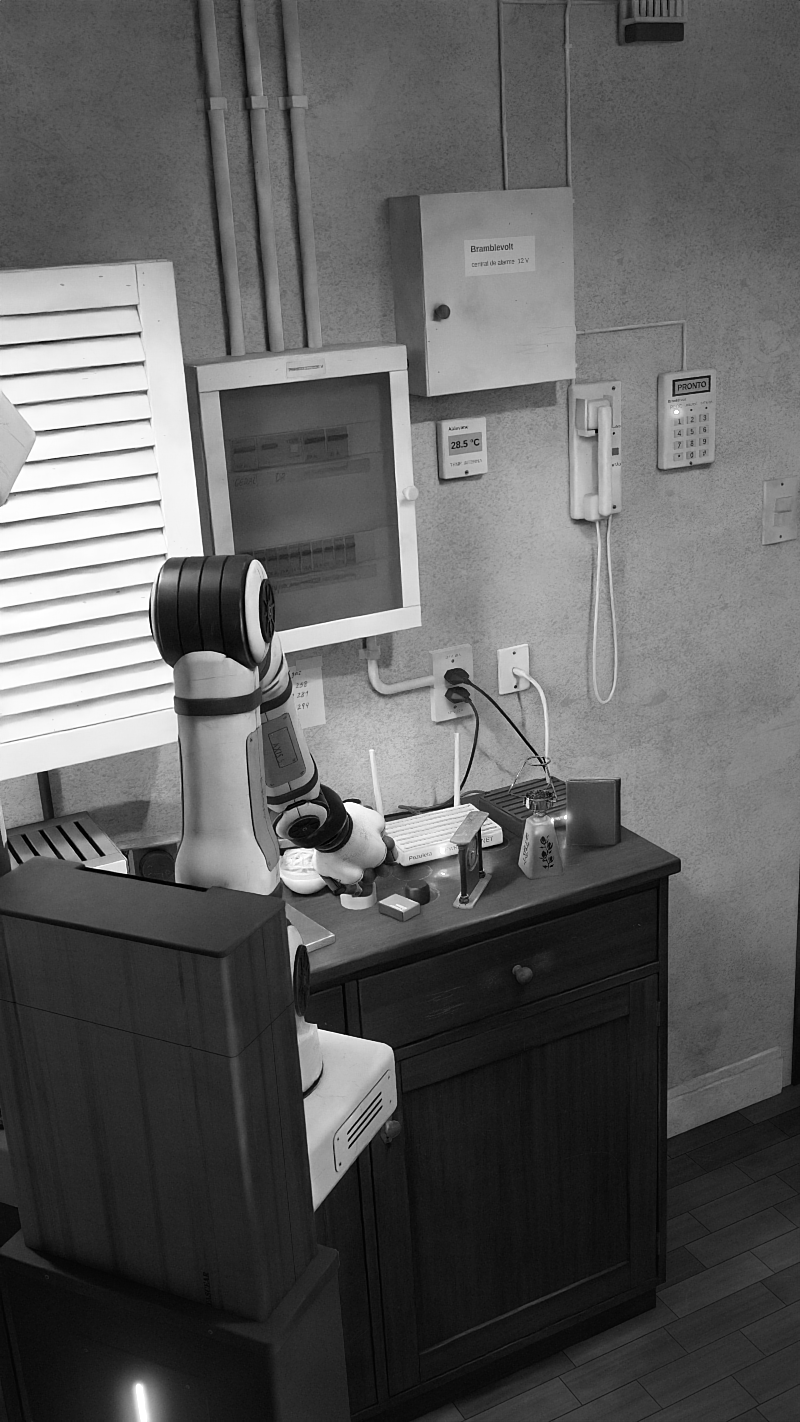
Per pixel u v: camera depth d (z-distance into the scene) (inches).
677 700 101.98
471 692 92.98
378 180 81.12
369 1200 80.49
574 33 84.29
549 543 93.23
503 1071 82.96
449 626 91.39
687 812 105.36
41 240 73.56
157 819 85.50
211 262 77.95
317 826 63.96
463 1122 82.59
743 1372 90.21
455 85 81.72
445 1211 83.81
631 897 83.57
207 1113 44.92
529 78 83.73
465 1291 86.34
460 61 81.47
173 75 74.39
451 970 78.79
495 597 92.42
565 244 83.53
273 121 77.45
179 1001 43.86
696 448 95.52
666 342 93.24
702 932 109.46
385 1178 80.63
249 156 77.36
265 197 77.41
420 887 79.78
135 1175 47.40
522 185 85.38
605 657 97.91
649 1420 87.09
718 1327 93.93
